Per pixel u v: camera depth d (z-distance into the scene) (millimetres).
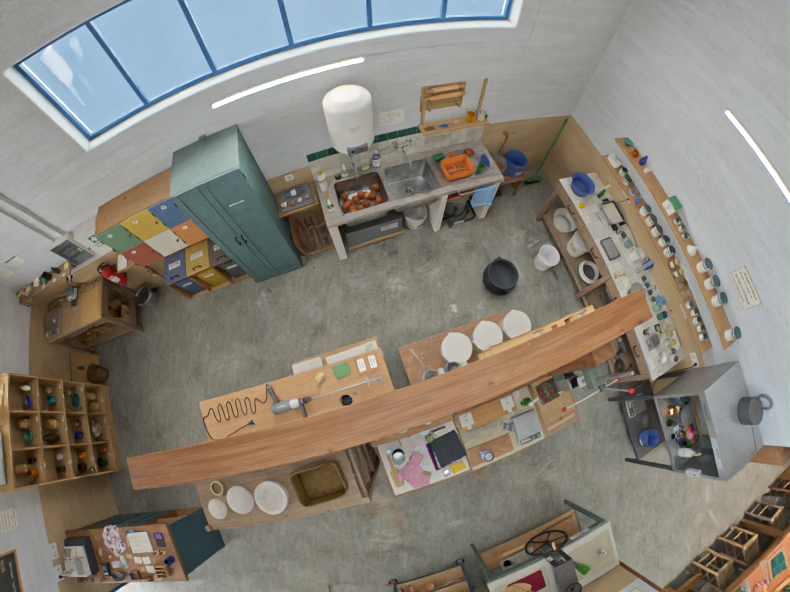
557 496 3044
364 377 2211
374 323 3673
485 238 3979
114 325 3491
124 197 2182
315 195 3177
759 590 1739
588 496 3016
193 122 1976
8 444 1676
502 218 4067
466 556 2868
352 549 2910
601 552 2055
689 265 2359
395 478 2433
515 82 2623
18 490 1736
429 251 3926
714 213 1916
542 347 1501
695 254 2177
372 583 2773
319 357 2825
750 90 1238
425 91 2474
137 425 3257
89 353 3481
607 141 2902
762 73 1117
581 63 2457
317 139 2698
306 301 3751
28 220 1801
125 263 2812
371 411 1424
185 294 3605
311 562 2845
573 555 2120
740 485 2824
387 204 3114
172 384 3437
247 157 2346
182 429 3276
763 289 1607
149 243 2513
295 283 3816
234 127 2168
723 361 2118
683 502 2858
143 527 2126
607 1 1741
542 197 4179
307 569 2814
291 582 2749
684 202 2208
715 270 2060
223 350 3576
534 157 4028
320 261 3896
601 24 1982
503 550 2685
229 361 3538
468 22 1974
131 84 1517
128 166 2005
